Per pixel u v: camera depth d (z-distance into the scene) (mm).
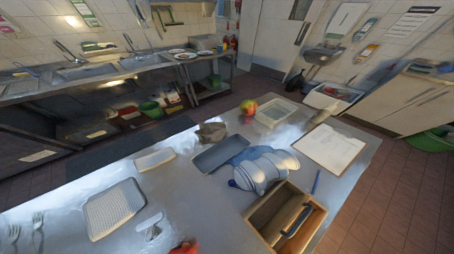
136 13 1301
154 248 344
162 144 593
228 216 396
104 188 454
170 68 1348
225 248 345
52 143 1264
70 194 439
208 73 2433
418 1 1220
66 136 1315
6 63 1077
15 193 1155
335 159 535
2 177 1194
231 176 486
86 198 430
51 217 393
